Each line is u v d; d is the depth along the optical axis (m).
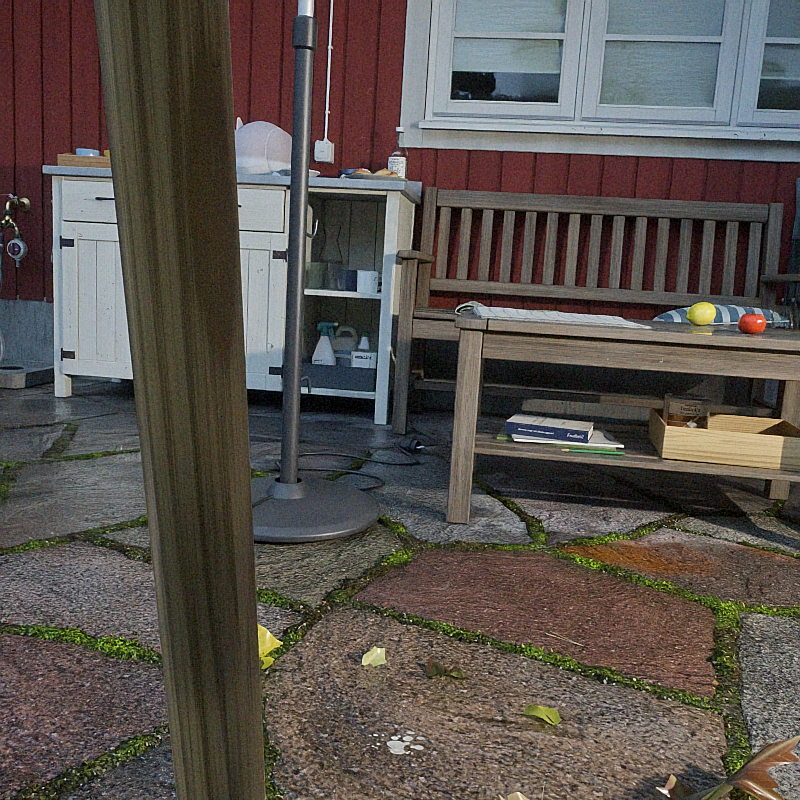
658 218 2.975
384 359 2.766
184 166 0.152
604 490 2.093
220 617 0.192
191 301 0.162
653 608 1.334
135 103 0.147
